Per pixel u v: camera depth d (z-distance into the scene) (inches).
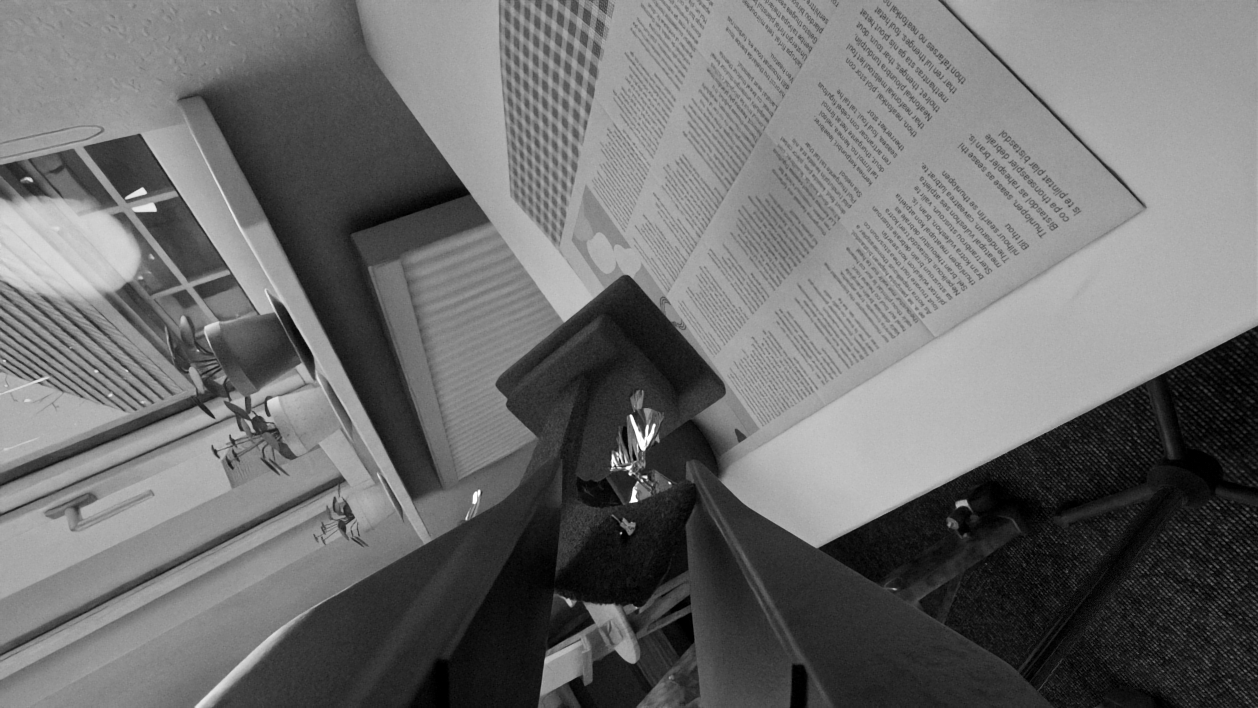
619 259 14.96
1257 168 4.94
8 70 19.82
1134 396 33.45
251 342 28.88
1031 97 6.04
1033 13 5.74
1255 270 5.23
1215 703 37.30
